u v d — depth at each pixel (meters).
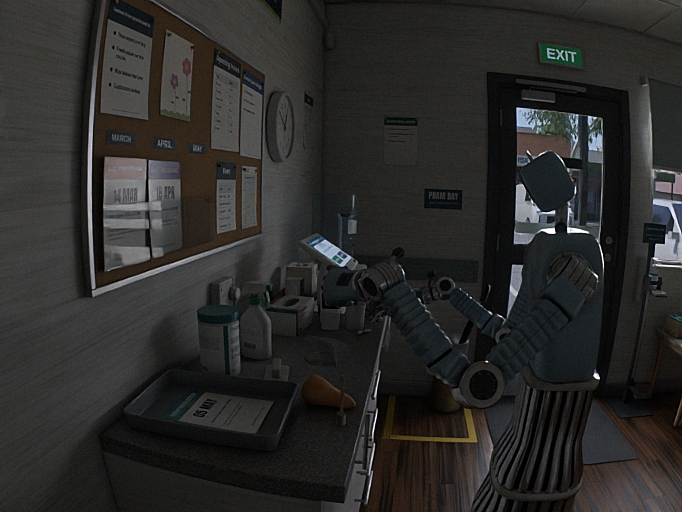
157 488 0.759
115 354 0.849
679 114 2.246
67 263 0.700
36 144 0.596
